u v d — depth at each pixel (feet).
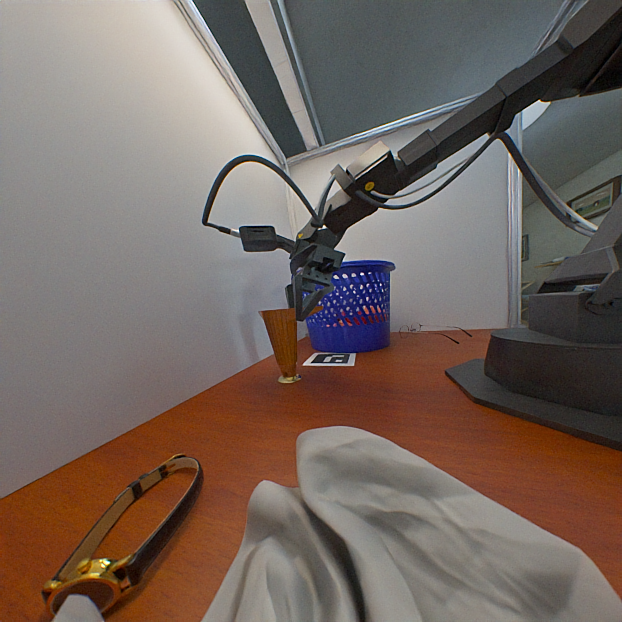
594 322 0.534
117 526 0.353
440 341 1.591
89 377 0.580
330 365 1.193
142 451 0.550
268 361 1.406
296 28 2.198
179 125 0.968
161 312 0.797
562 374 0.557
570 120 3.720
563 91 0.613
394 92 2.961
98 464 0.513
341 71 2.639
